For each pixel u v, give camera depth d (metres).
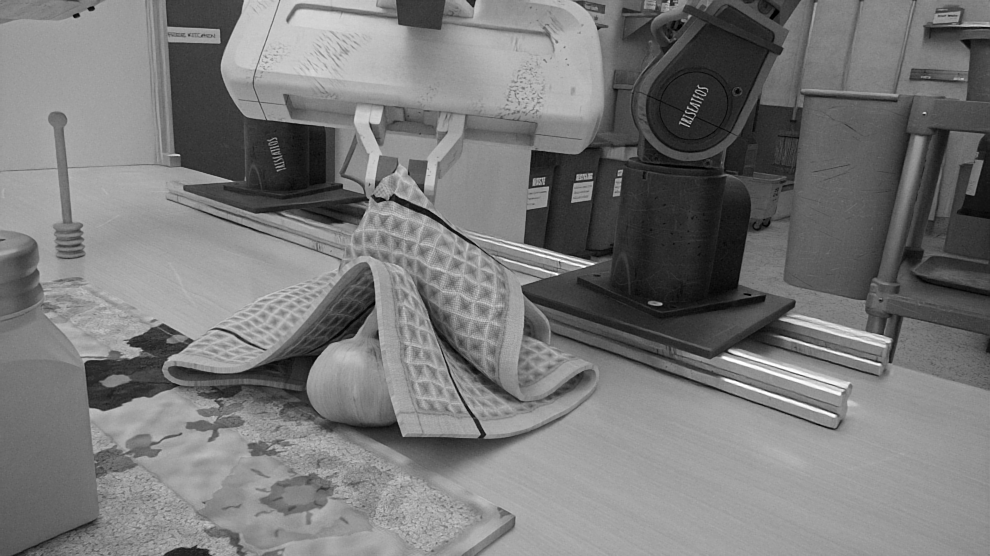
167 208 0.731
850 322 2.910
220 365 0.321
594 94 0.360
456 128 0.357
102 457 0.270
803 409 0.352
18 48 0.858
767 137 5.648
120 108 0.963
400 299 0.304
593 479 0.287
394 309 0.297
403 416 0.269
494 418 0.312
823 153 1.409
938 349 2.660
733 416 0.352
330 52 0.361
